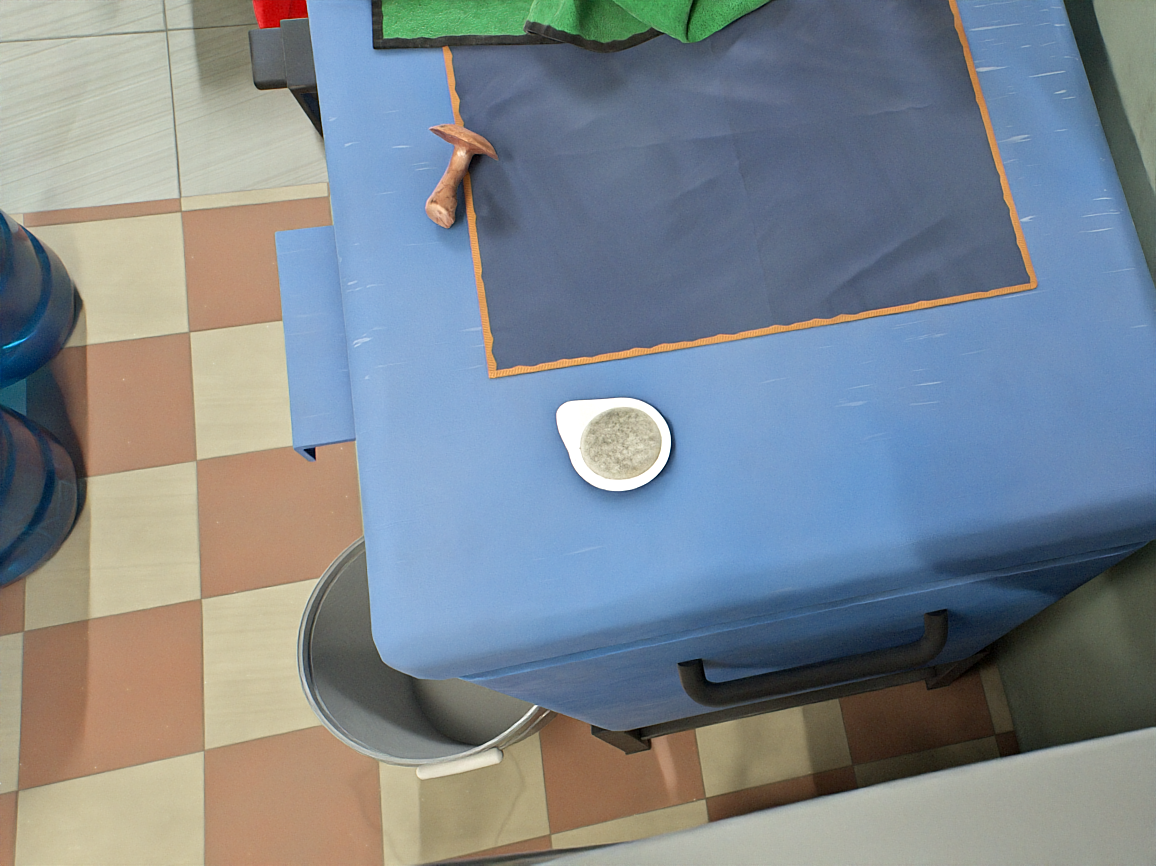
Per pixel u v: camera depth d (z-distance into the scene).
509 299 0.611
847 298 0.624
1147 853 0.209
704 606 0.575
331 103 0.648
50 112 1.674
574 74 0.660
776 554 0.573
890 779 1.429
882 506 0.585
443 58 0.660
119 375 1.550
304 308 0.628
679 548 0.571
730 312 0.617
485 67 0.658
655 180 0.641
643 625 0.578
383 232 0.620
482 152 0.618
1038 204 0.652
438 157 0.638
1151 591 0.901
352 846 1.370
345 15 0.664
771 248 0.631
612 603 0.563
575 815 1.394
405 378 0.593
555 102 0.653
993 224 0.645
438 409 0.588
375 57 0.657
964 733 1.454
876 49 0.680
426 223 0.624
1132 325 0.629
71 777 1.382
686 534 0.574
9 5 1.726
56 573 1.459
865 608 0.676
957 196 0.650
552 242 0.624
